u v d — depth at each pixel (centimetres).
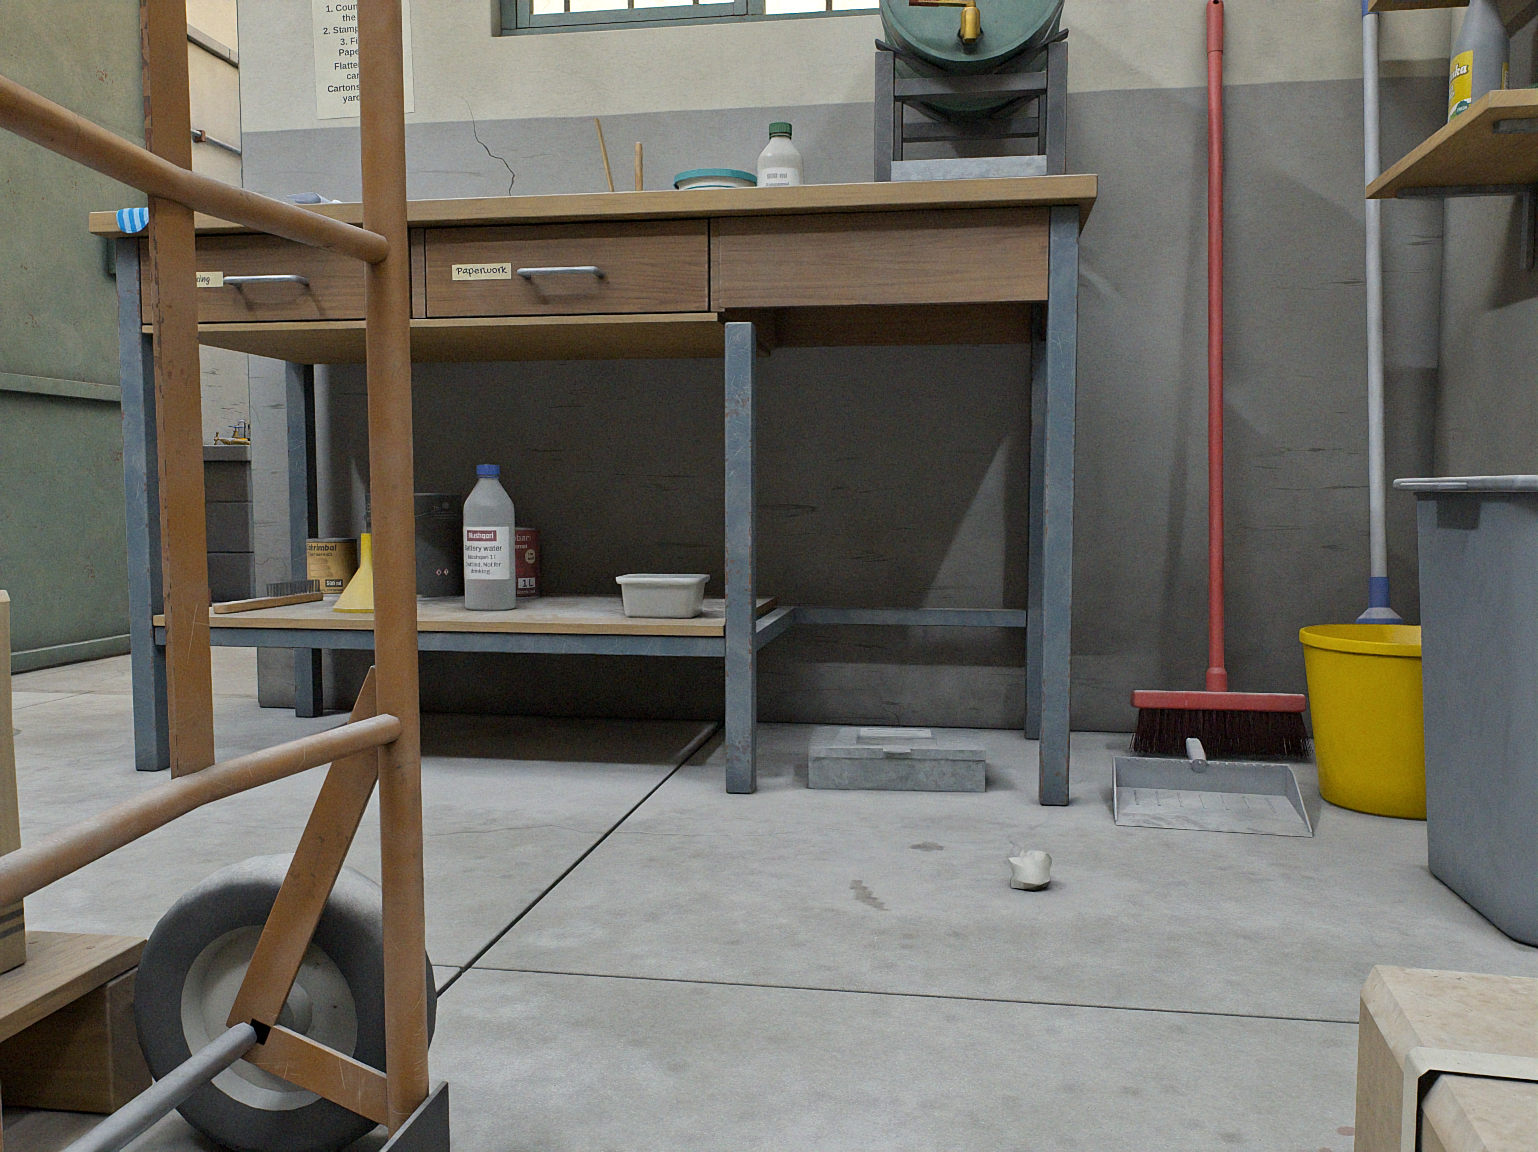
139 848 156.1
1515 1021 26.1
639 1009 107.6
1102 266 225.0
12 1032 76.6
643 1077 95.1
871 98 229.1
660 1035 102.5
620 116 236.5
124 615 345.1
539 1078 95.0
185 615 58.6
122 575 344.1
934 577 233.9
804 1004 108.7
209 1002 83.7
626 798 181.6
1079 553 229.4
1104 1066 97.0
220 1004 83.6
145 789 187.0
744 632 182.1
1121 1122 88.4
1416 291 217.2
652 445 240.3
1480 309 199.1
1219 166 214.5
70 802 179.1
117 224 189.3
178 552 58.0
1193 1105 90.8
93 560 333.2
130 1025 87.1
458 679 250.1
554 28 242.2
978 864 149.5
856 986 112.6
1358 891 139.5
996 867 148.3
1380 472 205.1
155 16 56.0
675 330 190.0
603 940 124.2
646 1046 100.5
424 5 240.8
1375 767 170.6
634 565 242.7
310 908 77.6
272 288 189.4
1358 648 168.8
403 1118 76.7
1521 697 120.3
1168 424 225.3
